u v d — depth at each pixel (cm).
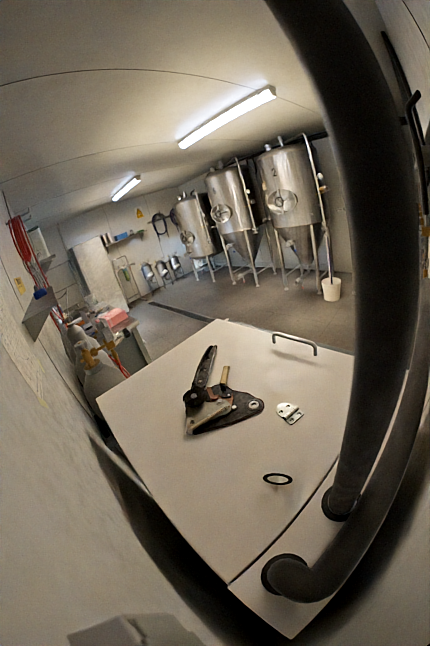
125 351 180.4
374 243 9.2
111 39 46.9
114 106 101.4
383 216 8.2
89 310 250.7
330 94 7.0
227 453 39.6
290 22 5.5
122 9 33.1
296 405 44.5
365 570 15.1
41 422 31.7
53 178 174.9
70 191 244.0
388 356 10.8
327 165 280.6
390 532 18.0
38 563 7.9
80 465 35.7
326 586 10.3
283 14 5.3
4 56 30.3
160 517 62.3
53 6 21.3
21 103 60.0
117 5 30.6
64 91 68.2
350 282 306.6
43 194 203.8
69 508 19.6
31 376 41.0
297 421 40.8
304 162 236.4
